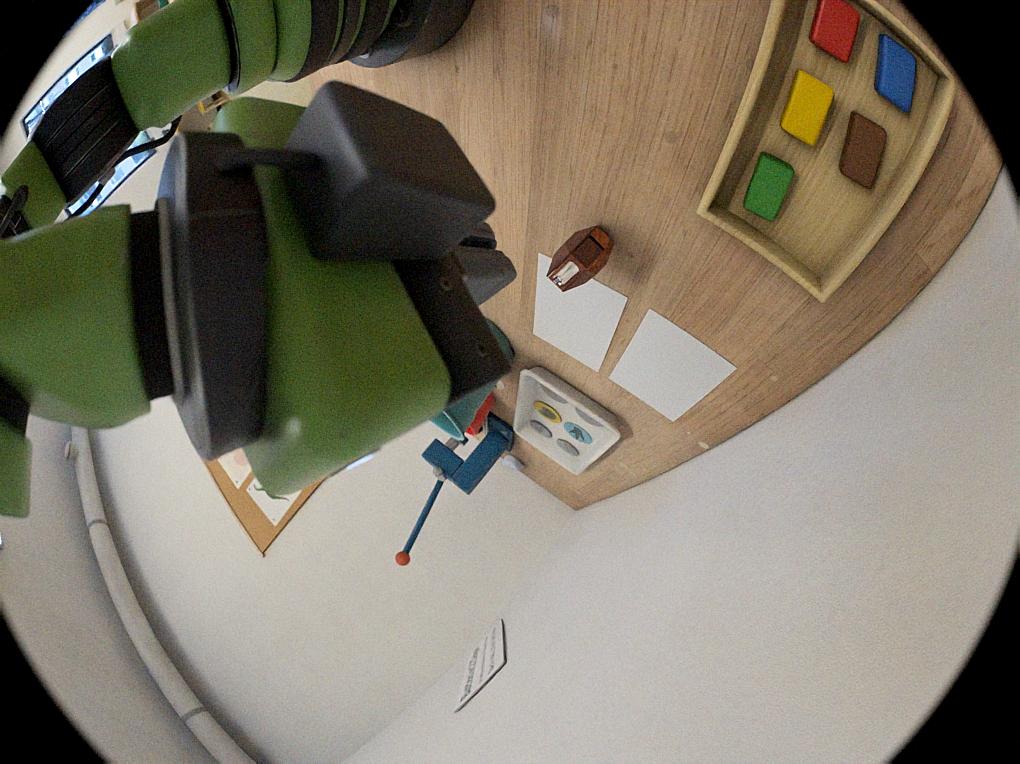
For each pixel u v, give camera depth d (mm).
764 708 70
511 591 1039
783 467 211
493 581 1056
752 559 179
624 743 126
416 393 58
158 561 942
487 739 268
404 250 64
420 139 53
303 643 897
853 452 132
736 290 223
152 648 577
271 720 678
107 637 420
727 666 121
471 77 216
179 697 479
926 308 86
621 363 395
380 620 974
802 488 171
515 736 236
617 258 287
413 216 54
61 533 522
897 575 52
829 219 125
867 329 146
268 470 59
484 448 911
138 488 1099
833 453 153
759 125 120
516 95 212
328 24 110
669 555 313
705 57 111
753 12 65
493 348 82
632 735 129
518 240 353
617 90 166
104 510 988
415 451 1273
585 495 926
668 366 342
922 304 91
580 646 326
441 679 829
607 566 471
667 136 172
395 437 57
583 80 173
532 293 410
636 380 399
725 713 89
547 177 265
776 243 167
